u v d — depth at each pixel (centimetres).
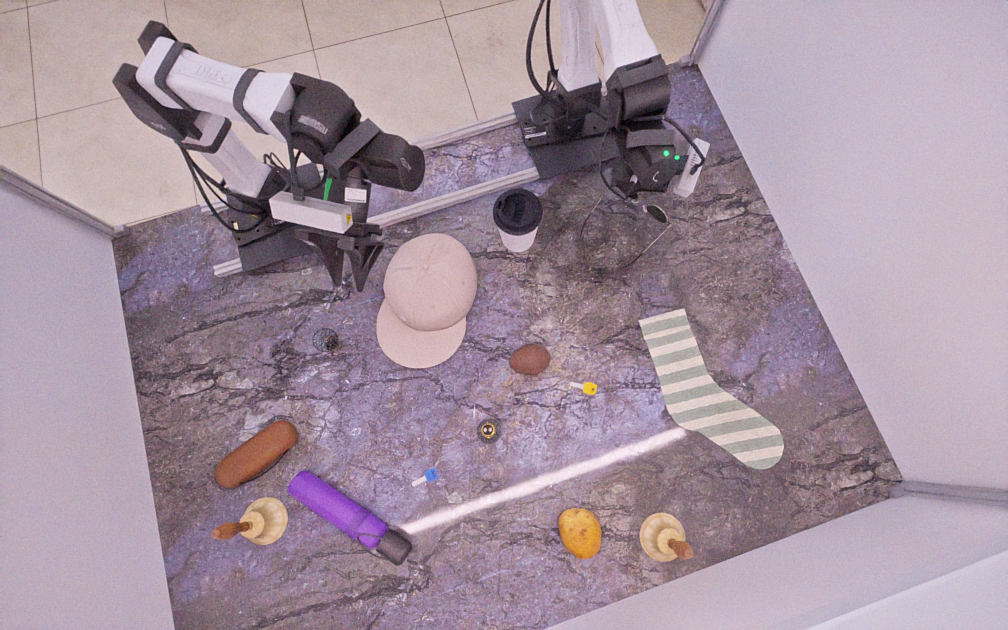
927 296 78.1
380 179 64.0
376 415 98.9
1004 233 64.3
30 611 67.3
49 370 82.3
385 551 89.0
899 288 82.6
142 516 91.5
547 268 105.8
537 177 109.9
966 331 73.7
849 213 87.7
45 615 69.1
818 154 90.3
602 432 98.0
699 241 107.1
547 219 108.4
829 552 80.2
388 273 95.8
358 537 89.2
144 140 216.1
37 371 80.1
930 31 65.1
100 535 81.6
